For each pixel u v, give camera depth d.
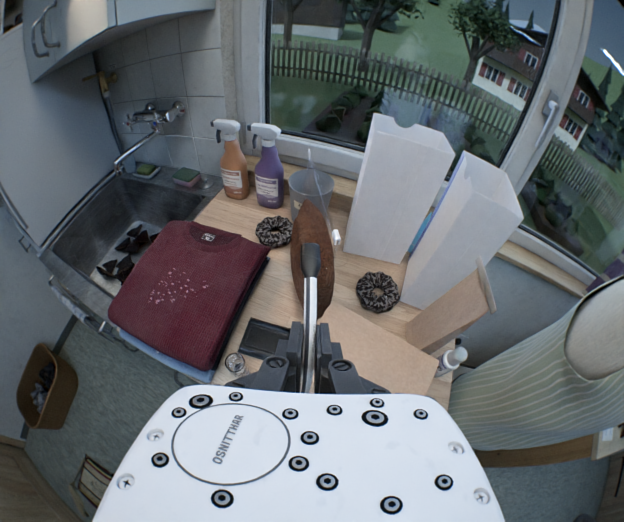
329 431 0.058
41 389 0.825
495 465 0.798
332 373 0.102
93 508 0.582
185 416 0.059
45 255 0.572
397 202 0.504
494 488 0.850
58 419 0.811
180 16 0.371
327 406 0.071
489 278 0.756
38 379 0.880
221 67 0.510
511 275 0.701
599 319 0.165
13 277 0.715
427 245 0.502
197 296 0.459
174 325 0.419
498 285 0.761
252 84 0.566
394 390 0.391
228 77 0.555
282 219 0.681
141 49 0.470
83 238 0.755
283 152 0.722
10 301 0.699
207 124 0.673
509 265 0.676
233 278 0.490
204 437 0.052
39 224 0.545
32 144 0.399
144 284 0.462
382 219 0.550
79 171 0.665
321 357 0.115
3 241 0.608
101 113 0.646
